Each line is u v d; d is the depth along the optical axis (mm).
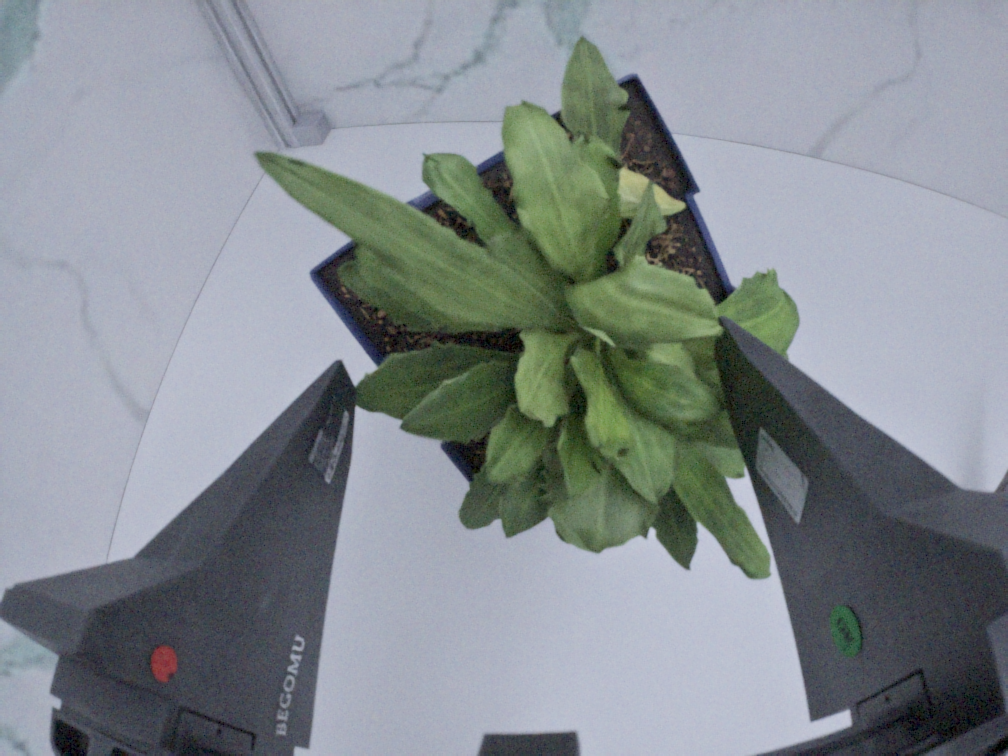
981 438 261
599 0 317
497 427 94
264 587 75
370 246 61
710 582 266
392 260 63
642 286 82
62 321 273
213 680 59
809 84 326
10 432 232
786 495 76
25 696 204
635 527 99
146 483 345
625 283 82
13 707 188
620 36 343
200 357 388
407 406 114
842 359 309
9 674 196
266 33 379
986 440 259
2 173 195
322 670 272
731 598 259
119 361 335
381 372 109
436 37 376
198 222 403
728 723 226
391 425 338
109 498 328
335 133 490
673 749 225
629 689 247
